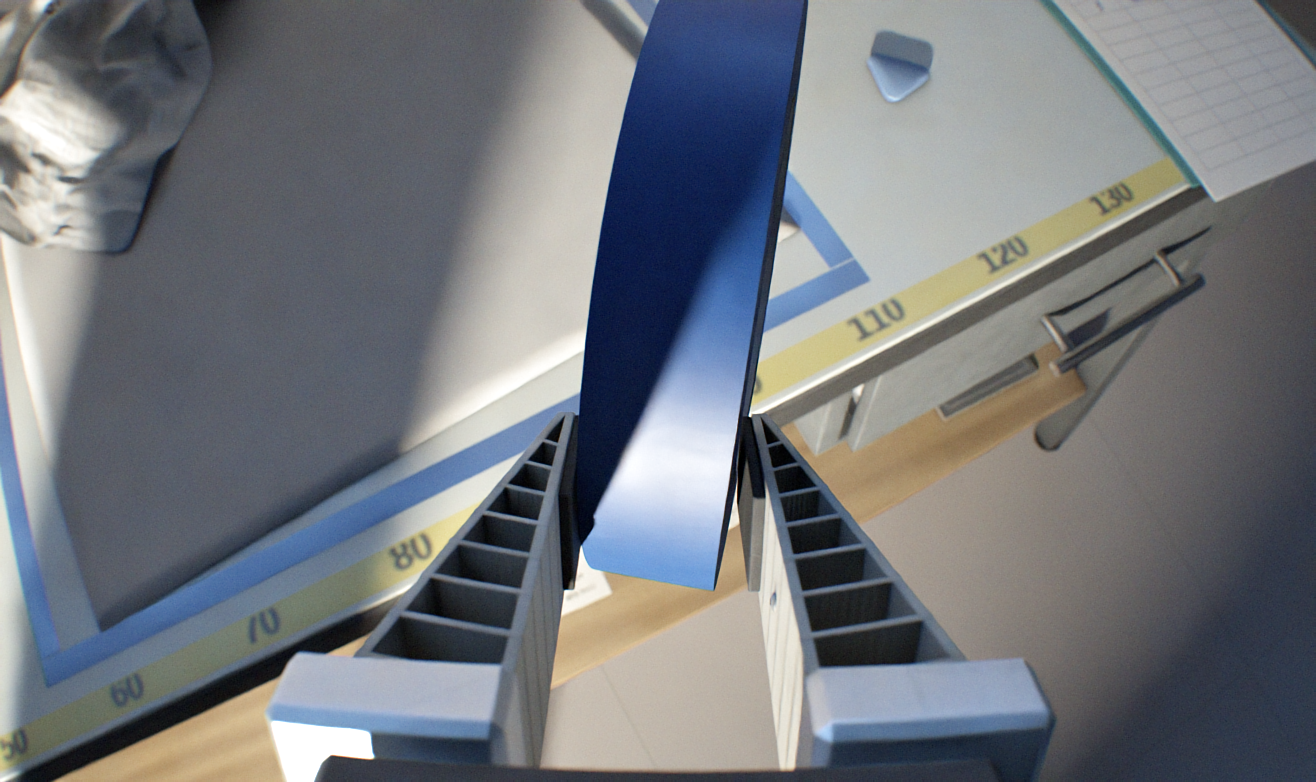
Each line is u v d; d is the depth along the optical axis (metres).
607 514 0.164
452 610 0.128
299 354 0.592
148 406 0.582
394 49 0.701
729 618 1.313
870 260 0.605
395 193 0.641
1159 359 1.448
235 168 0.661
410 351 0.589
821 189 0.630
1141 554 1.317
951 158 0.638
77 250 0.640
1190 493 1.351
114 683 0.506
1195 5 0.702
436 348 0.589
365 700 0.095
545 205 0.631
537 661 0.128
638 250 0.144
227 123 0.681
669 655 1.295
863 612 0.127
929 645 0.116
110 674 0.509
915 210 0.621
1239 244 1.536
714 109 0.145
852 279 0.600
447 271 0.613
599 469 0.157
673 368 0.147
